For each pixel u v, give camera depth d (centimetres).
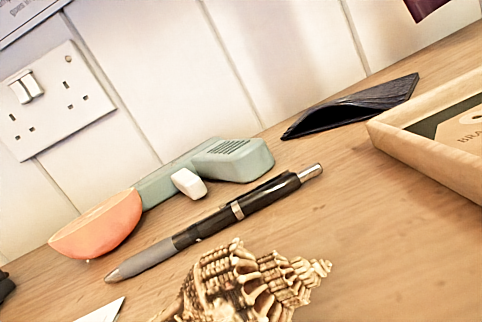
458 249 7.3
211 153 23.1
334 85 32.3
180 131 33.6
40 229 37.3
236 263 6.4
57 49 29.6
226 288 6.1
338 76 32.0
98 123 33.1
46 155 34.1
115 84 31.7
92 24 29.8
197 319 6.4
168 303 11.4
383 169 12.6
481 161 7.5
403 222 9.1
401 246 8.3
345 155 15.8
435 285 6.8
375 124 13.5
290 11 29.8
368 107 18.6
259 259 7.2
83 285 17.6
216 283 6.3
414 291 6.9
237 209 14.4
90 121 32.1
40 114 31.6
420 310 6.4
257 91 32.3
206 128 33.6
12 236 37.5
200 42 30.6
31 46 30.3
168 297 11.8
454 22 30.6
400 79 22.1
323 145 19.0
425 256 7.6
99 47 30.5
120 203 19.6
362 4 29.8
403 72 25.7
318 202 12.8
